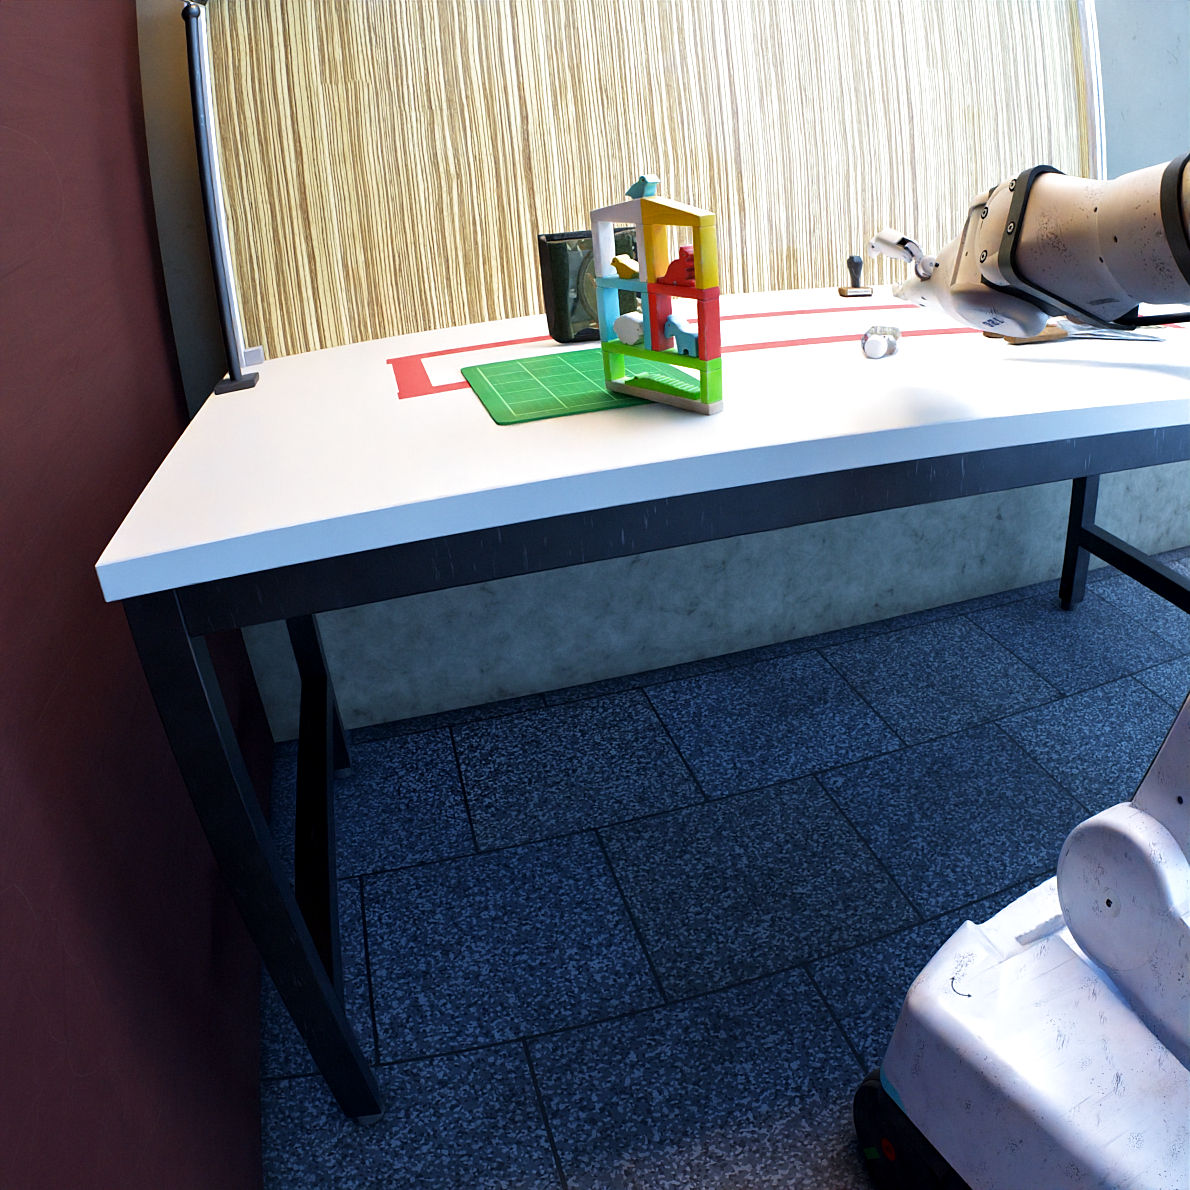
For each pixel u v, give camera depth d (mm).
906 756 1580
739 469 722
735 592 1914
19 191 719
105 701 864
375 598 701
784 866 1366
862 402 819
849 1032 1058
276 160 1247
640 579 1846
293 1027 1128
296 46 1172
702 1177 889
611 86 1324
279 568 670
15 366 718
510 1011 1151
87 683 820
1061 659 1805
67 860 672
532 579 1787
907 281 758
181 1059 792
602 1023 1122
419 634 1775
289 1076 1048
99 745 819
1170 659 1744
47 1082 503
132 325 1154
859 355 1010
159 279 1334
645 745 1697
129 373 1123
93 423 950
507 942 1272
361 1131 970
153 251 1300
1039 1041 611
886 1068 733
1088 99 1496
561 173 1371
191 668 684
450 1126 979
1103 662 1772
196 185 1320
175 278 1378
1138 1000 618
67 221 874
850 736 1656
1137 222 378
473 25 1228
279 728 1783
